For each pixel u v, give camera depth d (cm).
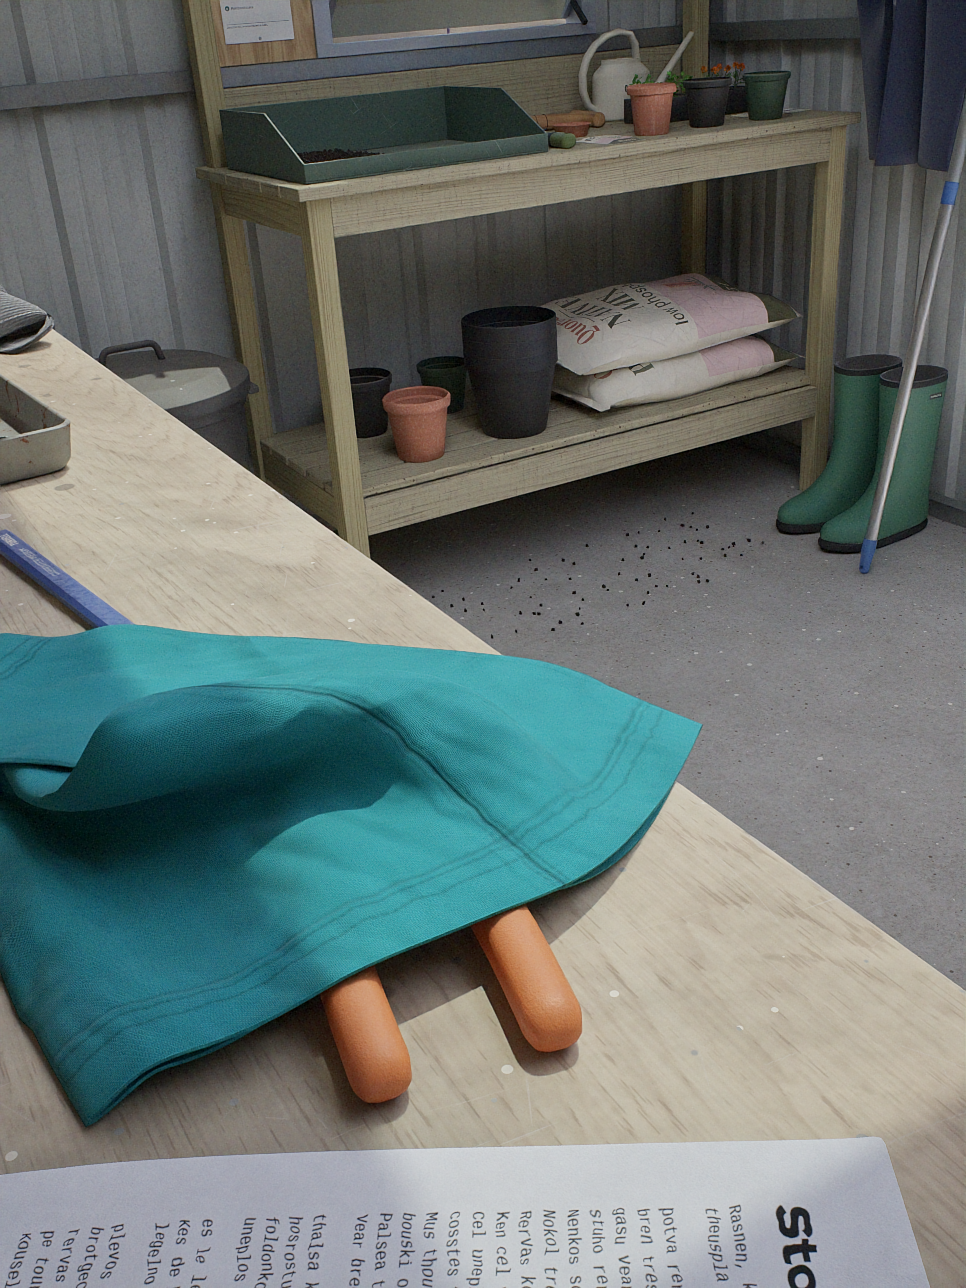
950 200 237.1
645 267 329.3
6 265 252.2
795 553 276.2
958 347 275.3
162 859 37.5
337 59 266.0
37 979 32.6
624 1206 26.2
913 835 183.6
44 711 45.5
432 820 35.9
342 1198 26.8
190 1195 27.1
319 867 34.2
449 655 48.4
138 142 257.5
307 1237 26.0
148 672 48.3
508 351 257.6
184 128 259.7
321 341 230.2
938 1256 24.8
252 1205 26.8
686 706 220.7
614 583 268.5
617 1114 28.4
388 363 302.1
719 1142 27.5
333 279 226.2
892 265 284.9
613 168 246.7
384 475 253.7
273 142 226.5
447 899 32.6
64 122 248.2
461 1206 26.4
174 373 236.7
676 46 302.5
